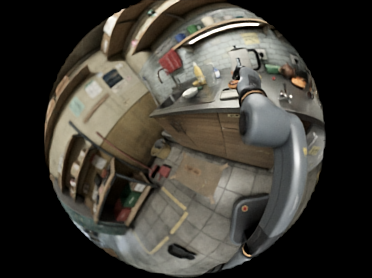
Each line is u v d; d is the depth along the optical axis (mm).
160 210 849
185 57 588
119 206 887
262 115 69
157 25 230
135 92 1147
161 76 940
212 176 875
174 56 570
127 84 1003
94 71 494
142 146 1418
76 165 403
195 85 742
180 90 898
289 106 123
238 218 323
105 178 625
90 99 608
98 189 652
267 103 71
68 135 375
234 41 269
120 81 898
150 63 786
